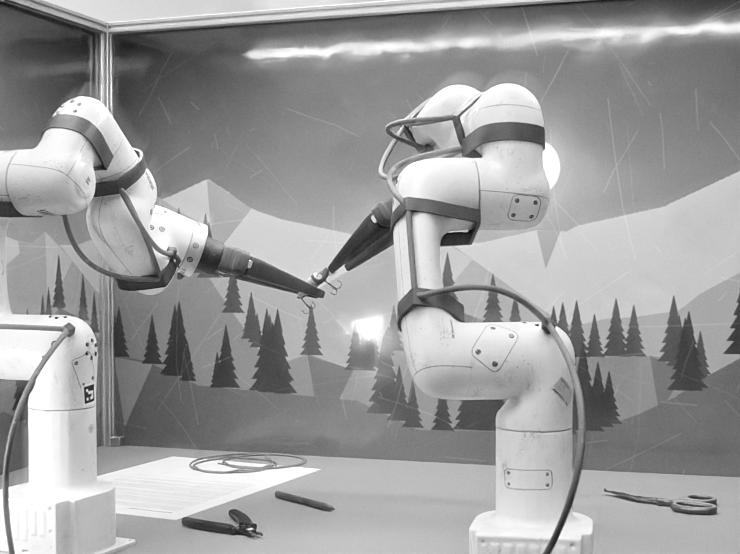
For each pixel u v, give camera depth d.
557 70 1.955
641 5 1.911
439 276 1.243
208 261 1.643
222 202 2.151
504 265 1.989
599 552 1.407
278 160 2.115
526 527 1.205
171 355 2.188
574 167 1.949
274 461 2.026
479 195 1.292
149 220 1.539
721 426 1.881
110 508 1.415
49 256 2.055
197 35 2.162
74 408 1.395
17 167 1.393
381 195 2.055
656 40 1.904
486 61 1.993
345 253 1.635
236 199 2.142
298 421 2.110
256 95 2.126
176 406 2.186
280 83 2.111
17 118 1.965
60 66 2.085
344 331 2.080
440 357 1.195
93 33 2.188
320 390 2.096
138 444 2.213
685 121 1.892
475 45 1.999
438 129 1.447
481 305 2.002
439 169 1.290
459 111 1.384
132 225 1.511
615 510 1.639
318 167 2.091
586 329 1.947
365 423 2.071
